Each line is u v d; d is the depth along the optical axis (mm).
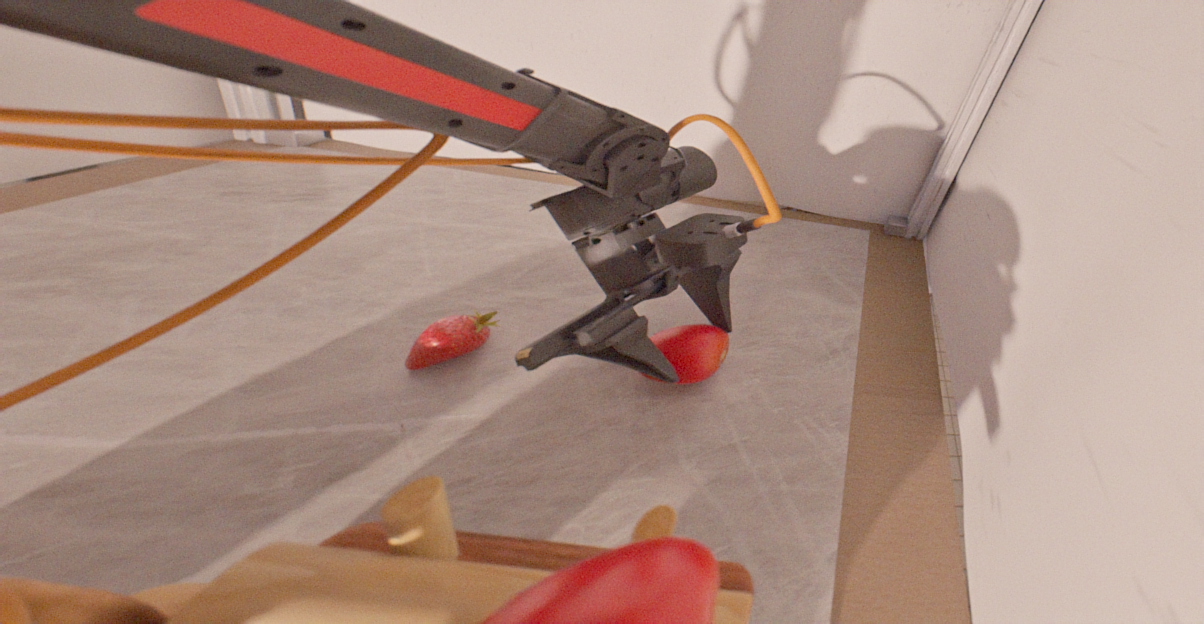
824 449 296
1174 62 241
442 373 287
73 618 107
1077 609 173
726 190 577
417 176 479
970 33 509
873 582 236
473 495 232
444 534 141
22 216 327
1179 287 180
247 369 264
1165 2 267
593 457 261
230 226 360
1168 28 256
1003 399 289
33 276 287
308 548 127
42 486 200
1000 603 215
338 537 152
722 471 270
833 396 336
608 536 228
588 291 380
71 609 108
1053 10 435
